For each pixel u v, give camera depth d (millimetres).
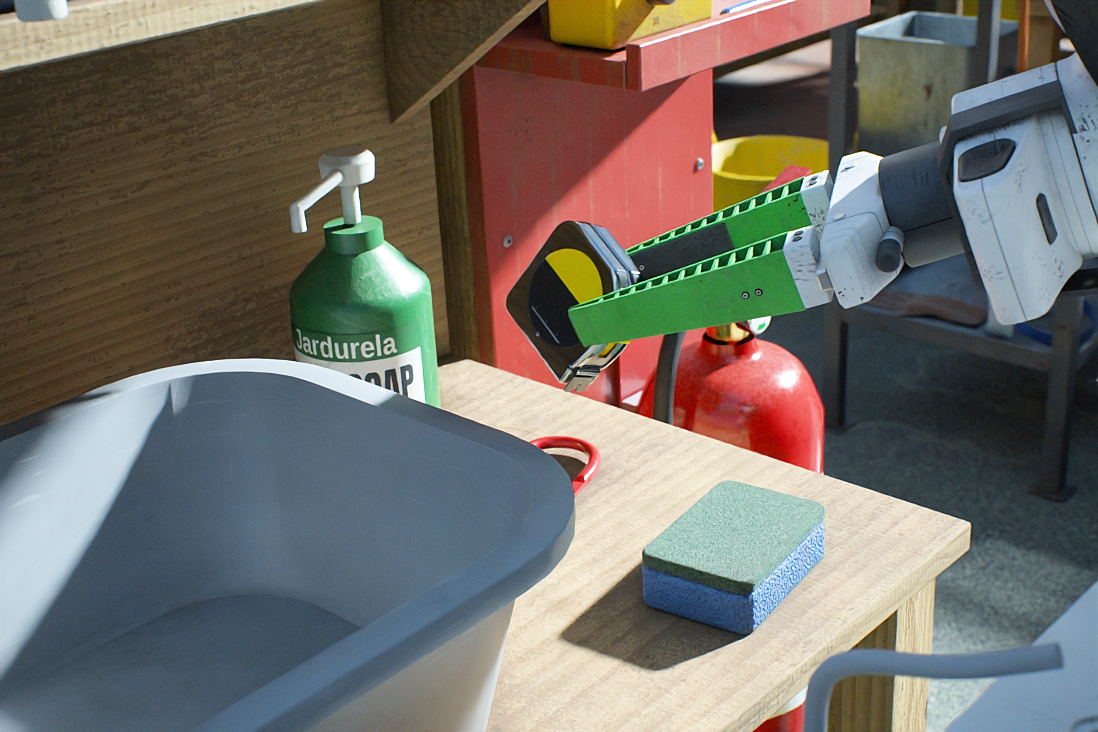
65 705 742
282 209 979
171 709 735
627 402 1244
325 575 812
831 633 772
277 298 993
